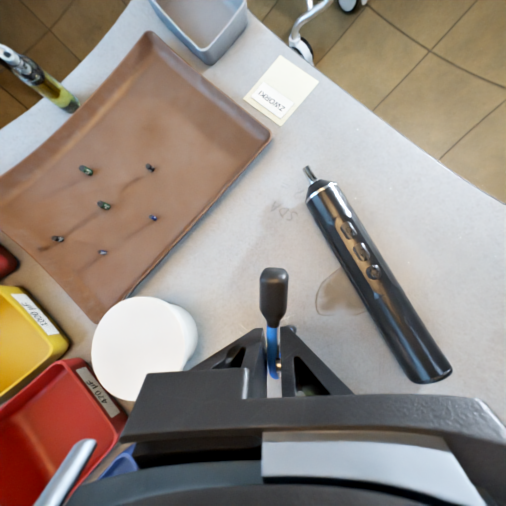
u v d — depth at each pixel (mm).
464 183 365
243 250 393
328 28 1260
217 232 402
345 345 357
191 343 351
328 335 362
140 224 416
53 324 407
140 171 428
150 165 414
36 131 465
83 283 415
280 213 393
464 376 336
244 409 72
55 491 71
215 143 417
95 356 324
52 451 387
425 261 358
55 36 1436
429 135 1135
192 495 60
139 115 442
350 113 399
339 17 1258
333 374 104
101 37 1411
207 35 444
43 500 71
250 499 59
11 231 427
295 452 65
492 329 339
